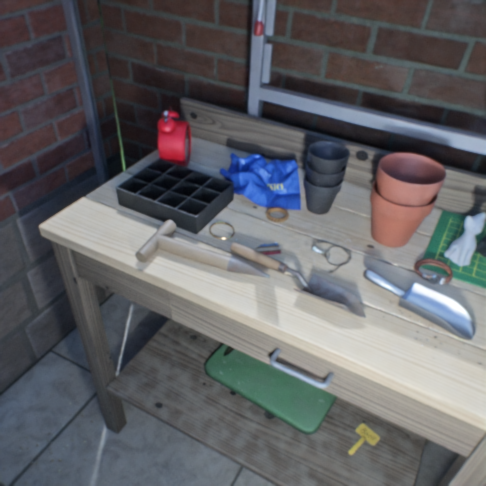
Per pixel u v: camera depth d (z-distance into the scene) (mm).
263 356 939
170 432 1620
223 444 1296
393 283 924
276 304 866
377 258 981
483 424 717
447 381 754
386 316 856
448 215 1104
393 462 1280
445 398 730
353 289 906
